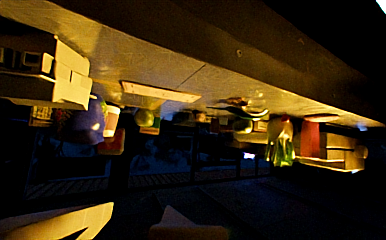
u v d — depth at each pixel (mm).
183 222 61
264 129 600
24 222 55
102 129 366
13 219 58
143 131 699
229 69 189
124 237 2071
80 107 178
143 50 157
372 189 5703
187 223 60
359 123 537
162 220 62
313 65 313
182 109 494
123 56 173
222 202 3369
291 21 805
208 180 4799
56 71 142
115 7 127
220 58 183
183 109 492
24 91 138
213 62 177
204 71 196
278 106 360
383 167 5848
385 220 3347
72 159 3128
